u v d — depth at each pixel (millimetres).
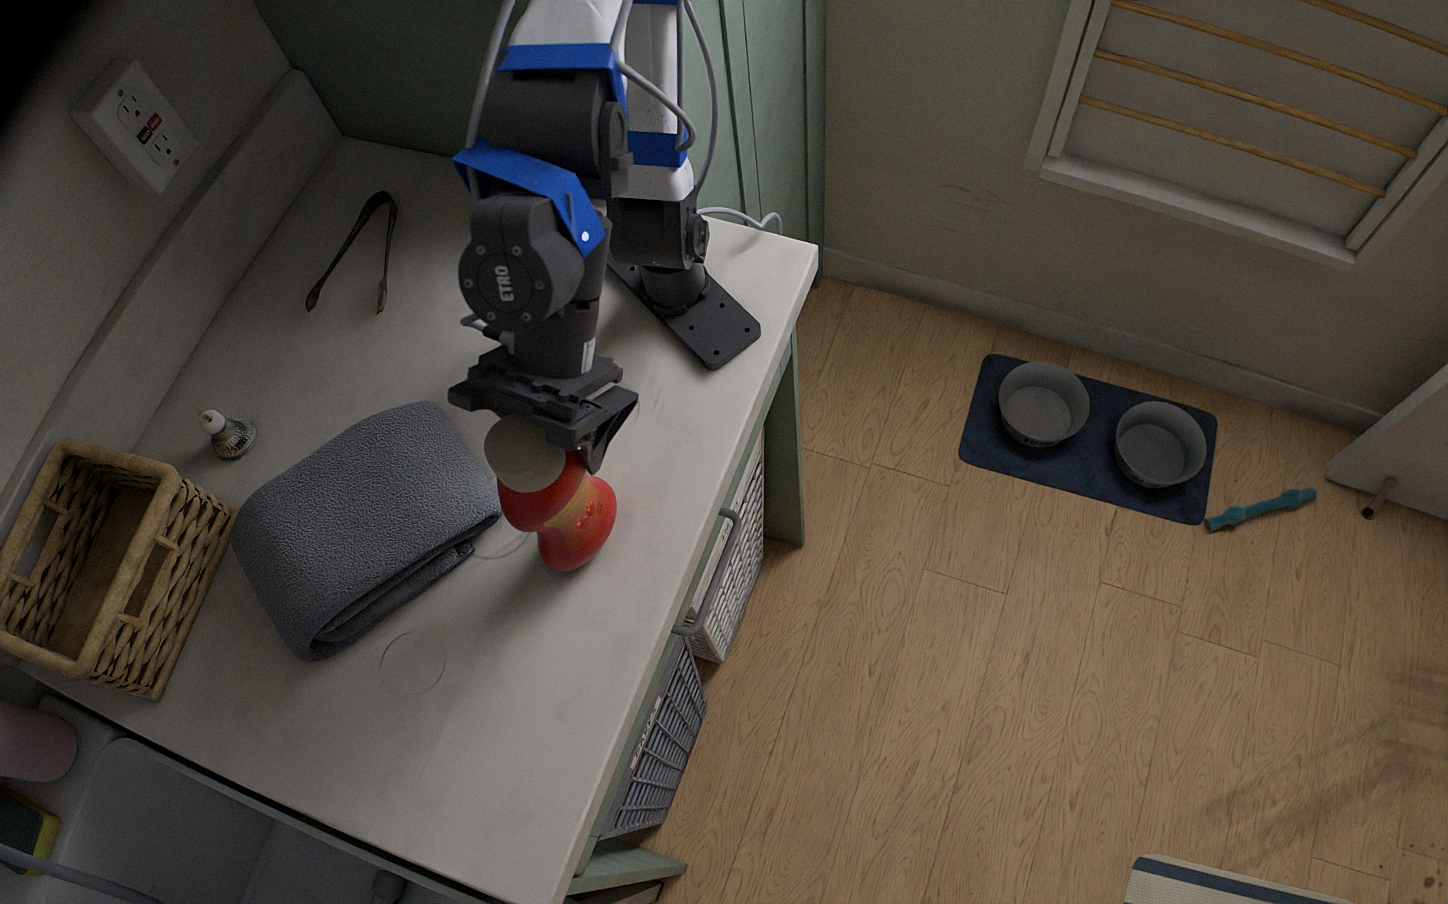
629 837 1530
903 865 1515
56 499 683
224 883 935
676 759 1425
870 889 1501
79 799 714
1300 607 1680
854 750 1584
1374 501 1712
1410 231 1295
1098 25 1132
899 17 1274
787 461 1346
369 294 842
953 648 1650
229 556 745
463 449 757
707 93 972
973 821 1541
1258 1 1042
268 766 681
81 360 704
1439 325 1450
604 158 475
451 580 737
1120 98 1270
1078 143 1380
